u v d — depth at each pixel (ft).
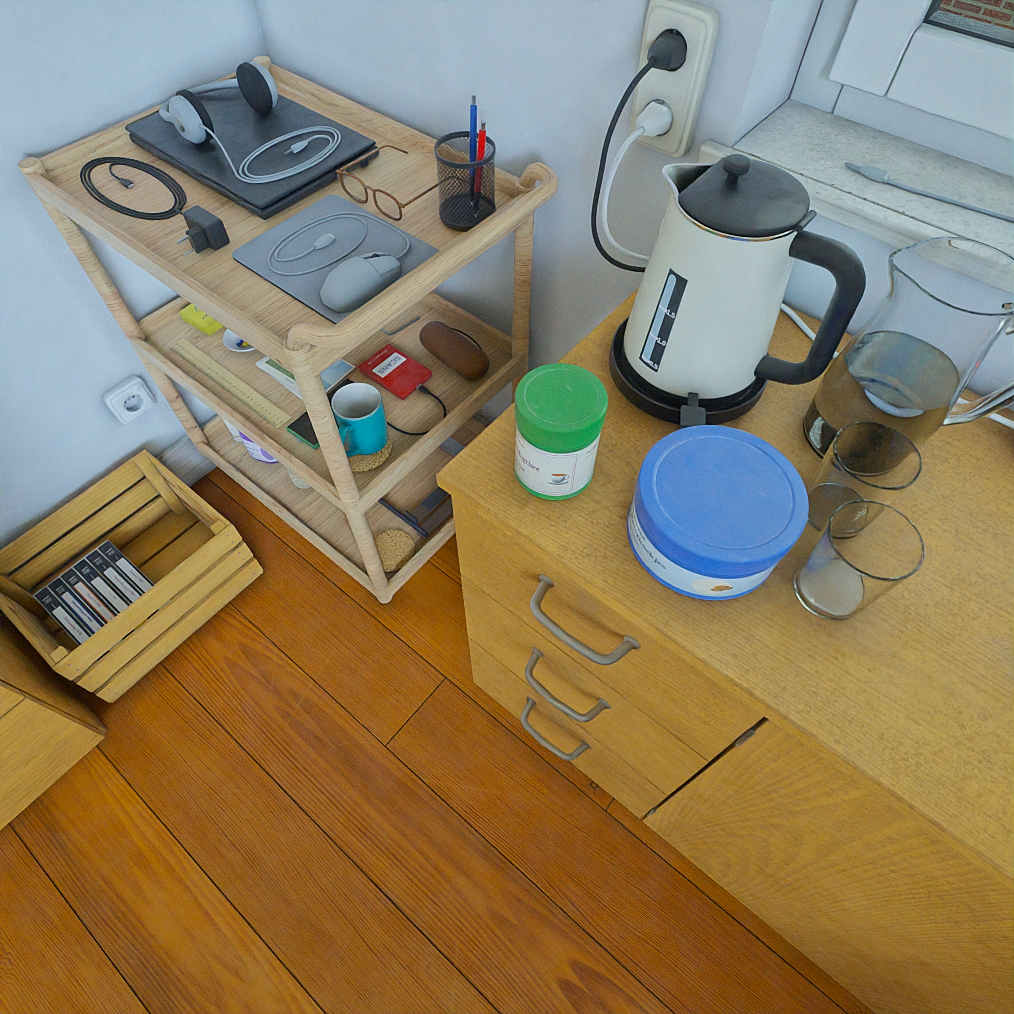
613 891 3.711
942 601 1.982
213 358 3.986
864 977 2.965
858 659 1.879
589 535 2.097
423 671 4.401
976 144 2.419
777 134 2.554
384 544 4.437
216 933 3.584
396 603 4.671
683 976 3.499
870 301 2.554
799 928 3.111
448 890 3.706
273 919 3.622
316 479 3.411
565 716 3.295
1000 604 1.979
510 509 2.149
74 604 4.227
